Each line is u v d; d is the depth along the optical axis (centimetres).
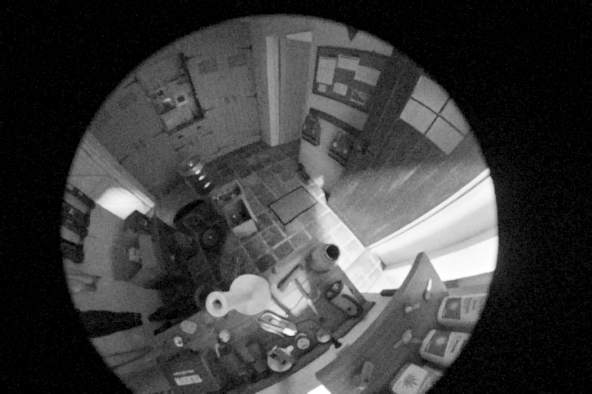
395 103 43.1
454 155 30.6
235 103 158.8
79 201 39.3
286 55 91.6
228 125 187.8
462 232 44.8
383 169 82.6
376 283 133.1
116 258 66.8
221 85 120.8
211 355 39.9
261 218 171.6
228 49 75.3
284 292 55.8
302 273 59.3
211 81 107.8
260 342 46.2
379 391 9.5
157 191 192.6
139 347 46.8
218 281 138.4
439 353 7.3
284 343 46.0
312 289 56.1
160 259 102.0
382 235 118.9
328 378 12.2
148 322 70.7
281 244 156.9
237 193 176.4
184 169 144.1
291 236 161.2
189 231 159.0
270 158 224.7
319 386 21.6
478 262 30.5
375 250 142.8
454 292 15.7
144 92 68.9
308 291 55.8
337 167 143.9
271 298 54.7
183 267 143.7
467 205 36.5
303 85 146.8
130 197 140.0
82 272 29.6
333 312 51.2
